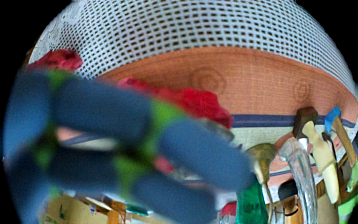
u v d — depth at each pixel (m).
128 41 0.074
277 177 0.241
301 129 0.106
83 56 0.076
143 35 0.072
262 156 0.159
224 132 0.095
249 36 0.063
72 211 1.705
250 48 0.070
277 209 1.226
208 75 0.099
